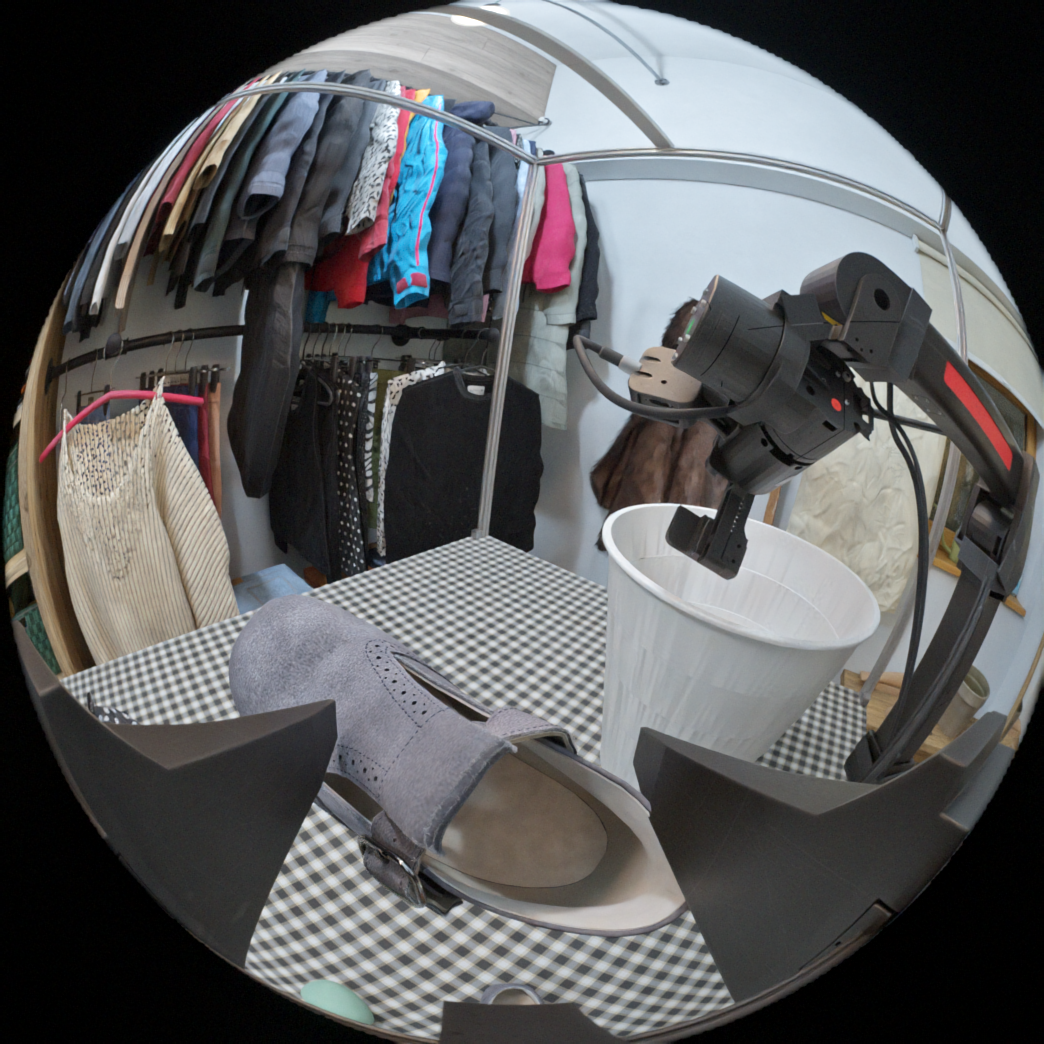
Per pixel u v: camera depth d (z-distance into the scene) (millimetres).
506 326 863
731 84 671
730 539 280
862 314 153
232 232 478
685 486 1243
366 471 1032
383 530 1088
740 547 280
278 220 504
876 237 788
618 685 374
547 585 863
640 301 1403
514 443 1210
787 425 201
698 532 286
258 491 832
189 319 755
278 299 607
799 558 443
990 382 726
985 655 787
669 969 192
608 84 354
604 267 1440
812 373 181
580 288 1258
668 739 81
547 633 710
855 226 825
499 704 541
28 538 238
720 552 271
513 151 650
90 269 205
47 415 337
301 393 919
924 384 162
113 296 480
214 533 657
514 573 891
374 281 890
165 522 589
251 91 149
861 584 344
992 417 142
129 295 481
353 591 733
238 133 289
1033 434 543
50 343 210
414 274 759
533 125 1098
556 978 193
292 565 1332
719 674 277
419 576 822
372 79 543
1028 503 129
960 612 215
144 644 559
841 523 1056
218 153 273
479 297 922
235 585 998
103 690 314
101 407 449
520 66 892
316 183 515
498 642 669
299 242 570
